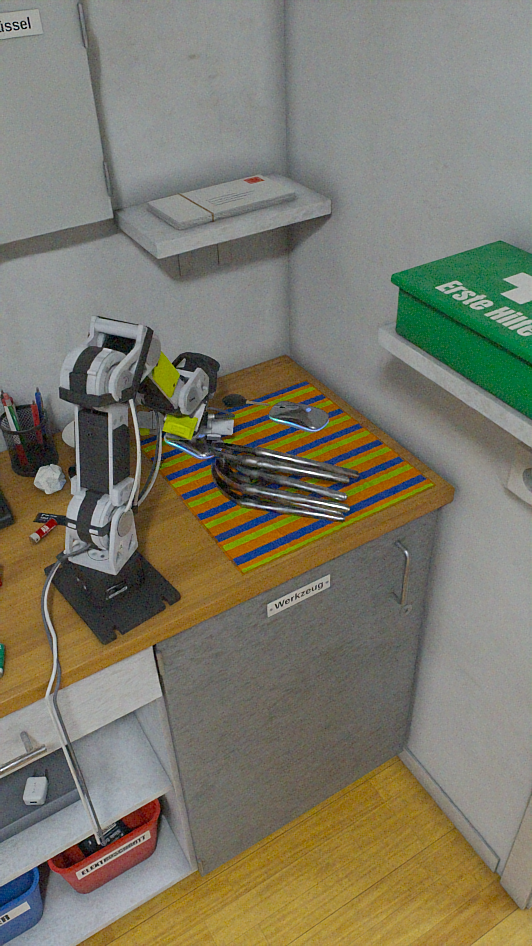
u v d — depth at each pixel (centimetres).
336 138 123.5
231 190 127.9
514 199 96.7
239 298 149.0
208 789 141.6
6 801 137.6
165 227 119.6
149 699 117.3
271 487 128.8
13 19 96.9
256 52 124.7
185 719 125.3
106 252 129.5
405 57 104.2
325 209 127.7
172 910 161.9
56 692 99.2
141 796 137.9
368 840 172.1
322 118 124.8
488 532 125.8
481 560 130.2
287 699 139.3
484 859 167.1
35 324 129.6
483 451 119.6
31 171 108.0
